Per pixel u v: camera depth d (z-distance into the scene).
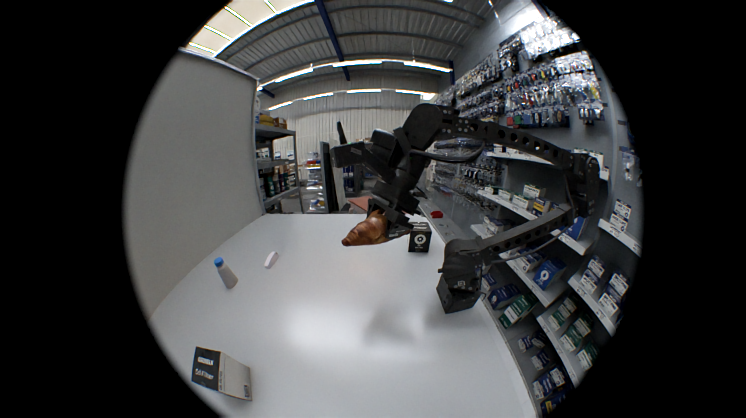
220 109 0.336
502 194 0.887
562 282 0.380
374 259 0.522
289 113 6.130
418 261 0.508
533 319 0.509
